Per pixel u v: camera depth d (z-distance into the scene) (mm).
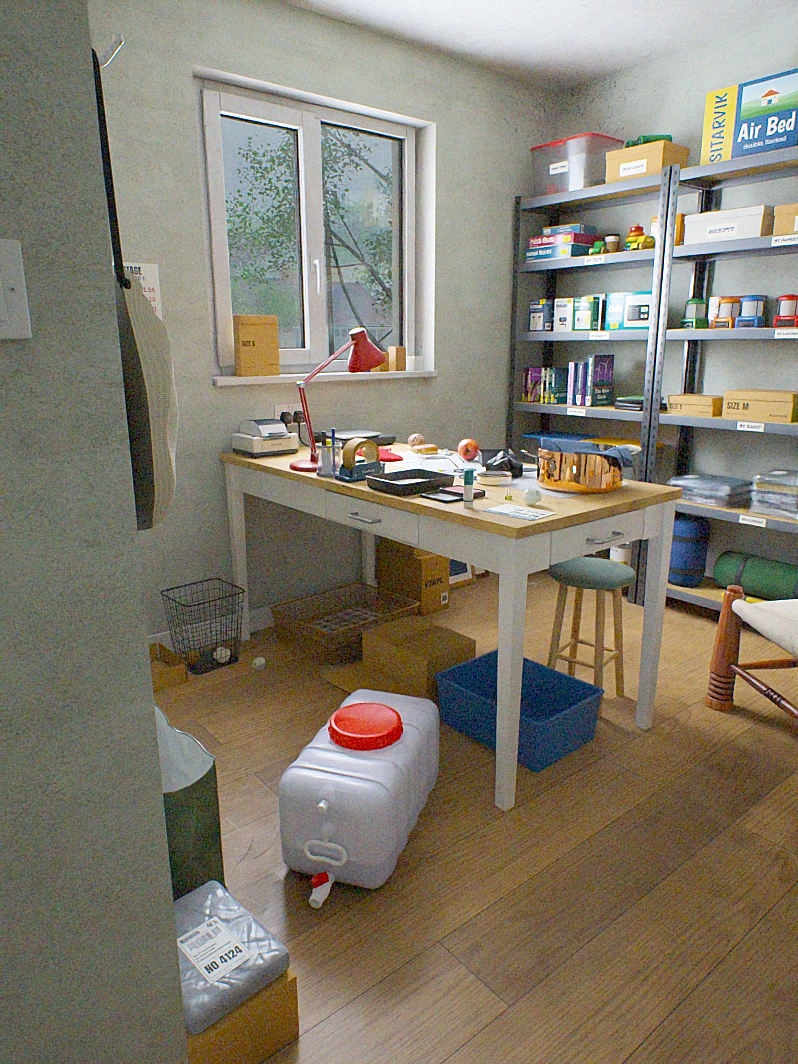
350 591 3191
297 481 2346
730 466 3171
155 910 882
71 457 721
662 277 2960
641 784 1959
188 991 1149
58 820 784
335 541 3197
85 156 679
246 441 2654
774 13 2702
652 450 3107
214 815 1451
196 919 1292
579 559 2429
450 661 2456
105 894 836
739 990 1337
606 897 1561
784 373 2937
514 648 1736
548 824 1798
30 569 717
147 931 881
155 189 2440
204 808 1434
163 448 784
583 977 1365
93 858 818
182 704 2404
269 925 1491
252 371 2787
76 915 818
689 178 2801
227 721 2294
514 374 3630
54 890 796
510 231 3507
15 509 698
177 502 2700
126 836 839
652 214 3262
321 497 2285
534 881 1609
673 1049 1226
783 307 2712
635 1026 1267
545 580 3633
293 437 2718
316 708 2373
